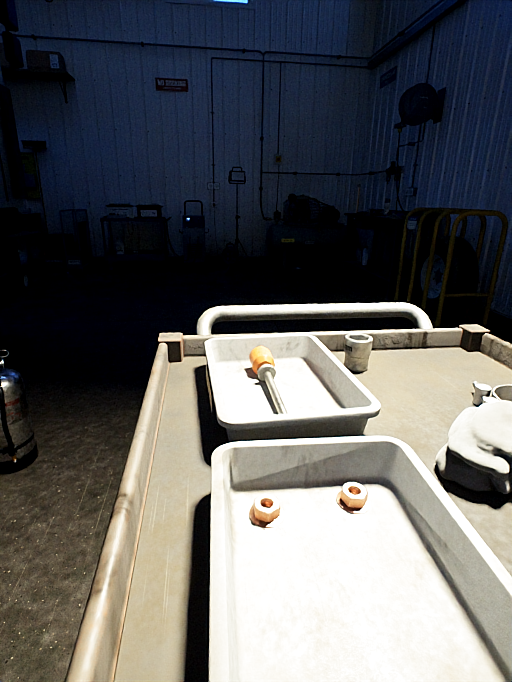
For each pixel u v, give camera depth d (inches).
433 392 18.08
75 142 225.23
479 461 11.58
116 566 8.21
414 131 188.59
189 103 226.25
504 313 135.47
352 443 11.84
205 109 228.30
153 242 248.09
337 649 7.57
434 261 151.27
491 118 138.96
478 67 144.41
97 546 50.57
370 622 8.06
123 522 9.25
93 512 55.96
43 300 166.32
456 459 12.37
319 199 253.44
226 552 8.18
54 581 45.91
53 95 216.37
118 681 7.15
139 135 228.27
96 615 7.16
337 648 7.58
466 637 7.81
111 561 8.21
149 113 225.29
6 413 60.45
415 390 18.24
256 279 215.93
